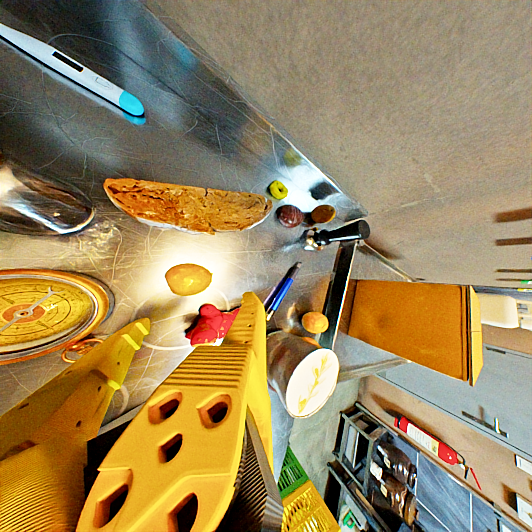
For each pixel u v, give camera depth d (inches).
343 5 4.41
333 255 12.68
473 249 15.69
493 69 4.92
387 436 62.65
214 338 4.76
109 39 5.38
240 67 6.15
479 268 19.86
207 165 7.22
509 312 24.08
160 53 5.45
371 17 4.50
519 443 43.99
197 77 5.89
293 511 31.02
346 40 4.98
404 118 6.61
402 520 52.44
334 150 8.66
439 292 11.48
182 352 6.35
